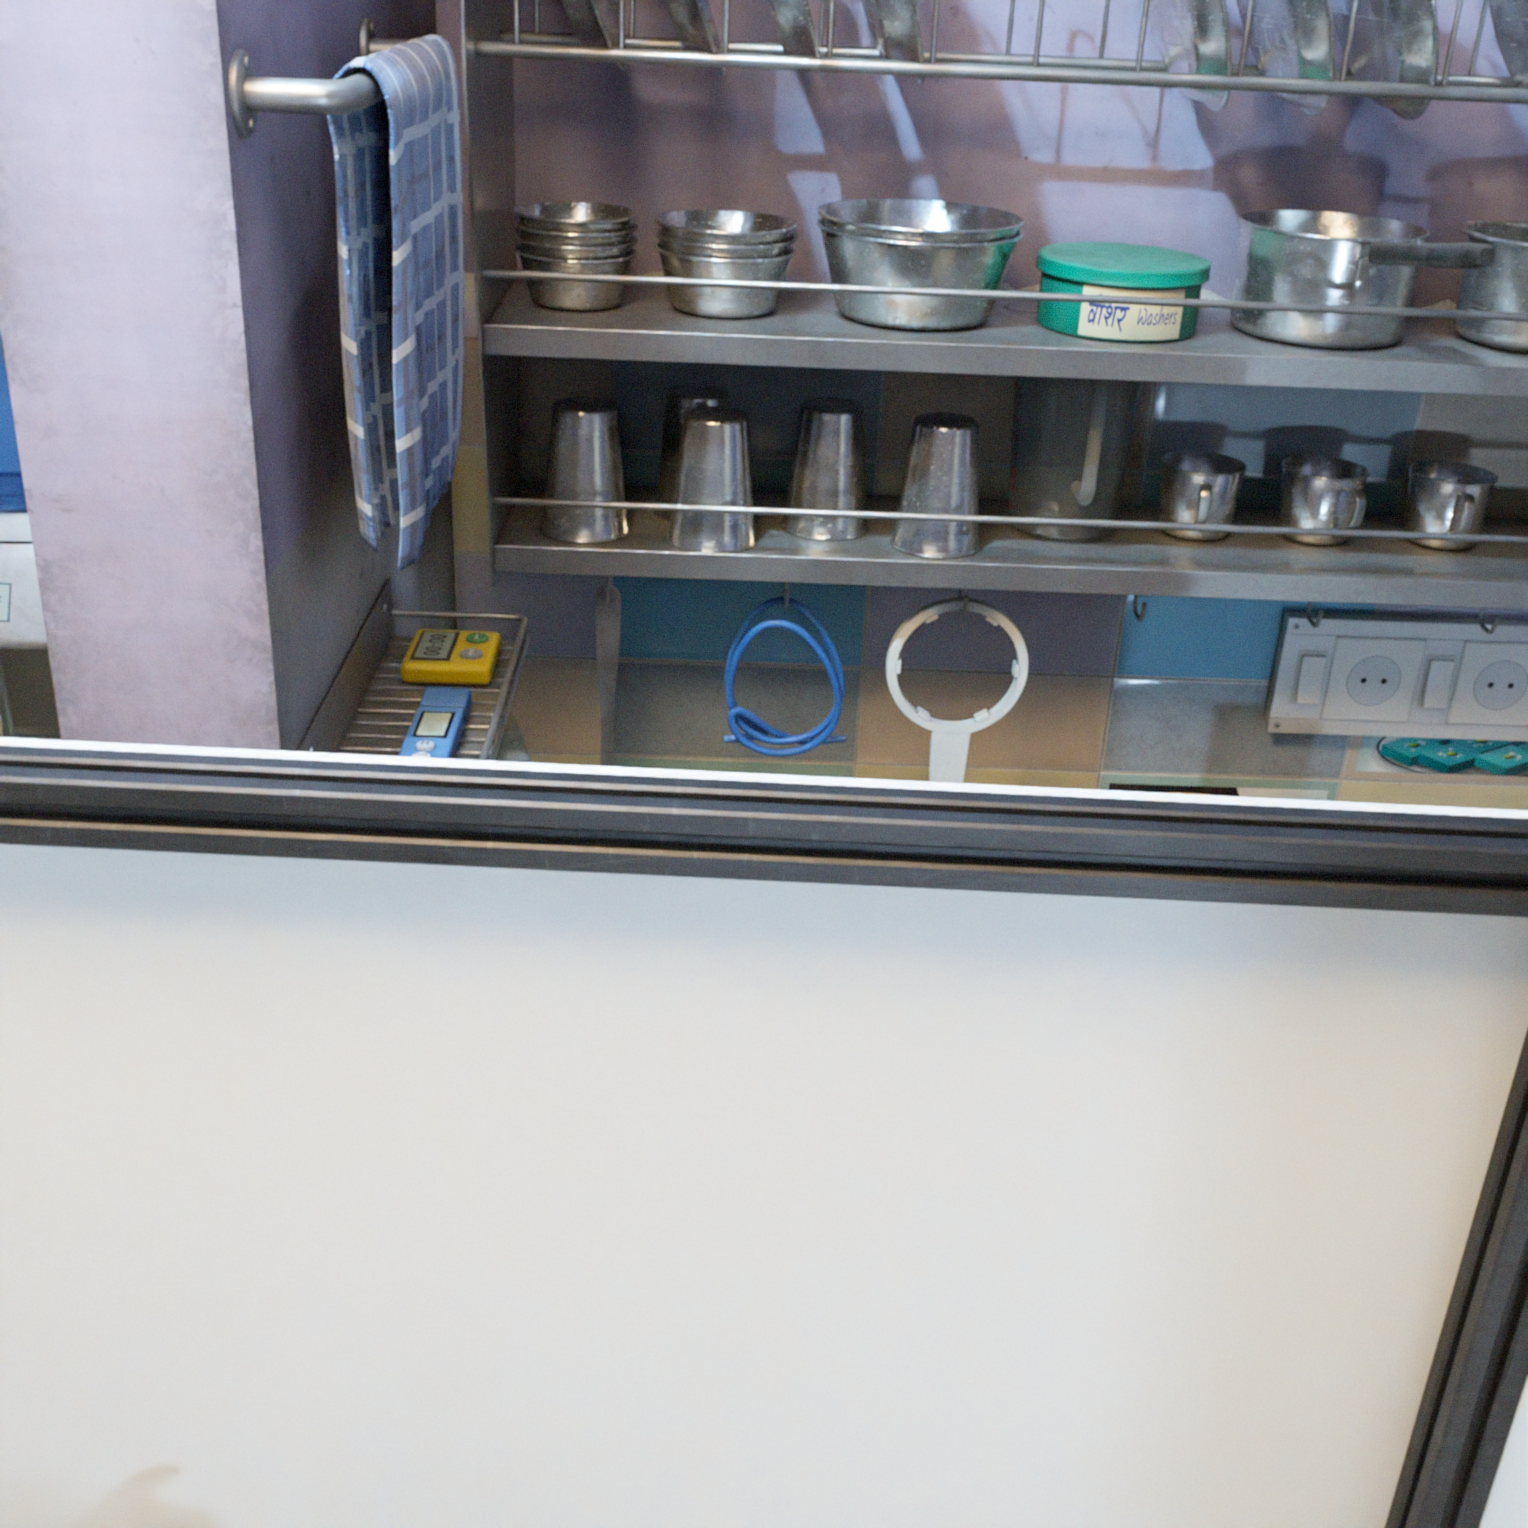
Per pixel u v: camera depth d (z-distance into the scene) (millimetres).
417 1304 815
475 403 1517
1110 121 1430
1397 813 688
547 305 1339
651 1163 776
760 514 1489
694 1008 739
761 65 1194
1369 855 666
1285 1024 736
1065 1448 847
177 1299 817
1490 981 725
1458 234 1473
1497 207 1464
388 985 737
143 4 795
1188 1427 840
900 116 1427
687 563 1382
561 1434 850
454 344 1100
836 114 1426
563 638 1615
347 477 1115
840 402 1424
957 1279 802
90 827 672
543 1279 807
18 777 665
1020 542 1451
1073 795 691
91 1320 824
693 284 1255
